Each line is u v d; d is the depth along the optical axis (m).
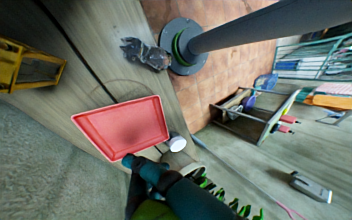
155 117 0.267
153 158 0.350
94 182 0.186
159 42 0.672
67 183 0.136
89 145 0.214
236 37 0.416
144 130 0.267
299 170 0.685
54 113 0.157
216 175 0.878
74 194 0.133
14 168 0.096
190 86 1.039
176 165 0.295
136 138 0.264
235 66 1.293
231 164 0.926
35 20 0.104
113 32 0.153
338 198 0.518
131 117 0.231
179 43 0.649
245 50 1.261
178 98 1.026
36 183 0.103
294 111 1.235
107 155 0.220
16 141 0.111
